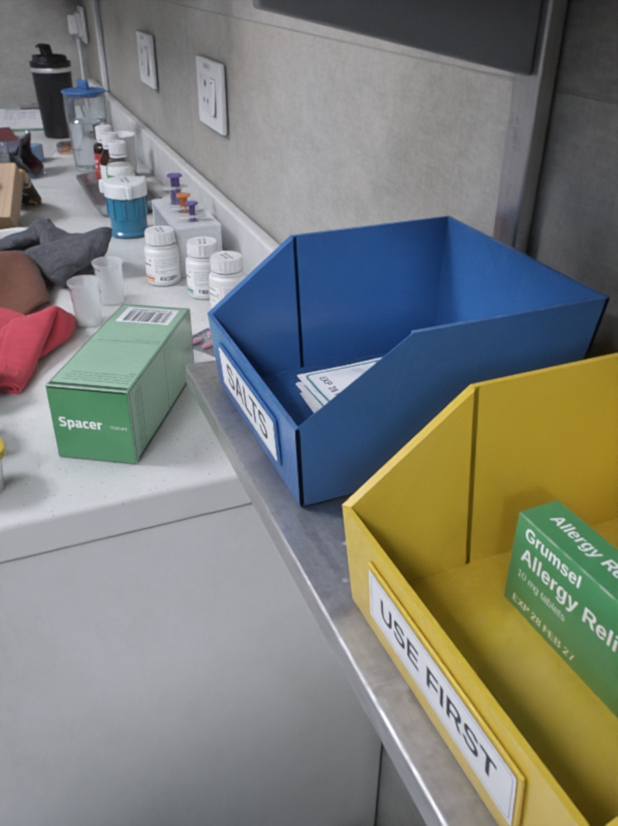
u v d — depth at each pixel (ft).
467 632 0.983
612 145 1.302
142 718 2.369
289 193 2.801
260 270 1.492
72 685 2.192
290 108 2.637
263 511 1.236
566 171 1.418
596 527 1.167
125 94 5.609
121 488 1.974
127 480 2.005
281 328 1.561
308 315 1.573
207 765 2.604
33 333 2.570
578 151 1.379
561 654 0.945
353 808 3.095
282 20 2.558
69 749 2.314
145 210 3.711
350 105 2.201
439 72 1.747
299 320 1.570
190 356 2.467
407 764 0.842
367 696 0.923
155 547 2.062
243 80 3.050
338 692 2.683
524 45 1.354
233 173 3.420
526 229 1.526
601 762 0.827
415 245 1.605
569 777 0.811
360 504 0.971
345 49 2.165
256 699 2.533
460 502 1.040
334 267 1.552
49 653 2.102
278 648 2.451
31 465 2.061
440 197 1.840
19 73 6.974
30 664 2.096
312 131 2.495
